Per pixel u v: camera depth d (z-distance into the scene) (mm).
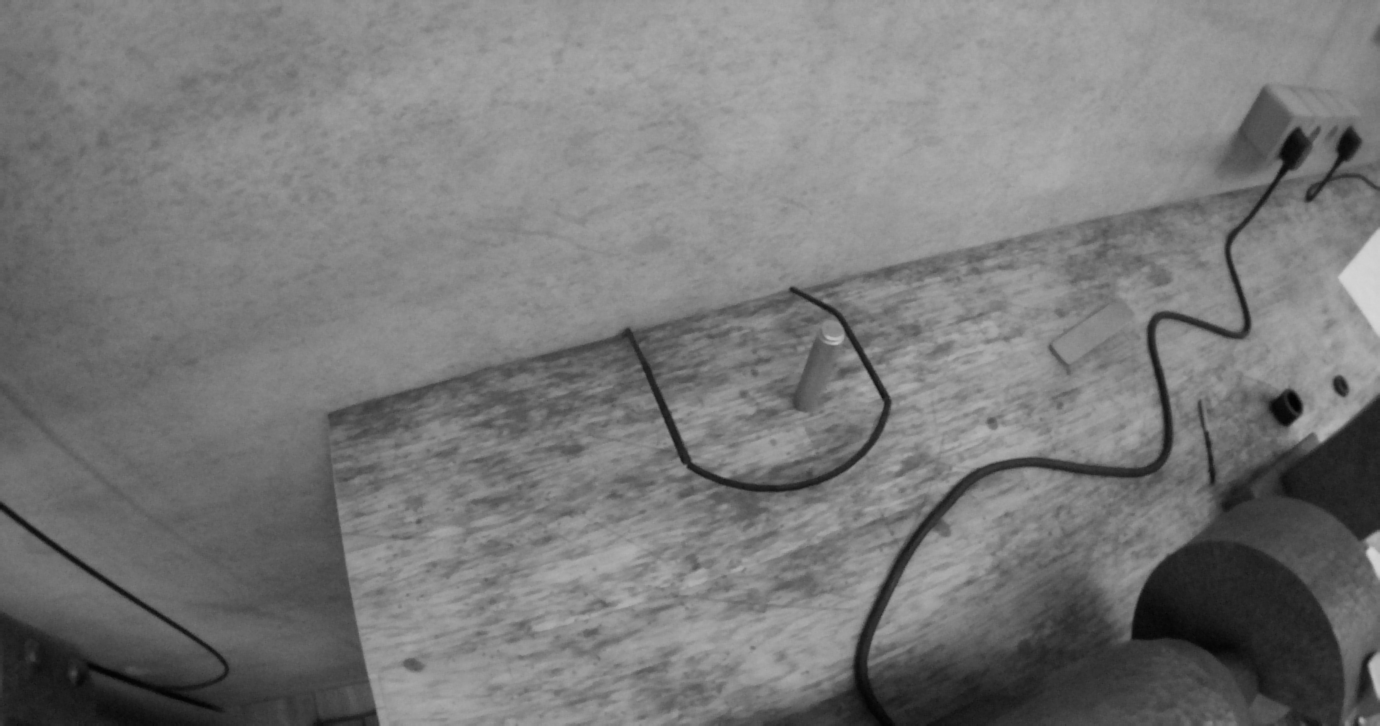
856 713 388
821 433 492
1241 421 512
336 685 1144
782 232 499
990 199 551
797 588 432
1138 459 488
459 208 380
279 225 336
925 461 483
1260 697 257
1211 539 279
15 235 247
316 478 551
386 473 459
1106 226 632
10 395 323
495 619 411
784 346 530
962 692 395
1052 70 435
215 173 292
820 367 451
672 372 513
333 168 323
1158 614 321
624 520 452
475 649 400
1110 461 487
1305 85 554
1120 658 257
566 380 505
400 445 471
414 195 360
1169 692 221
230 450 475
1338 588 208
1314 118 523
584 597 423
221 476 497
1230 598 265
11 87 189
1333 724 188
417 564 426
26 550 461
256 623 777
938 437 494
